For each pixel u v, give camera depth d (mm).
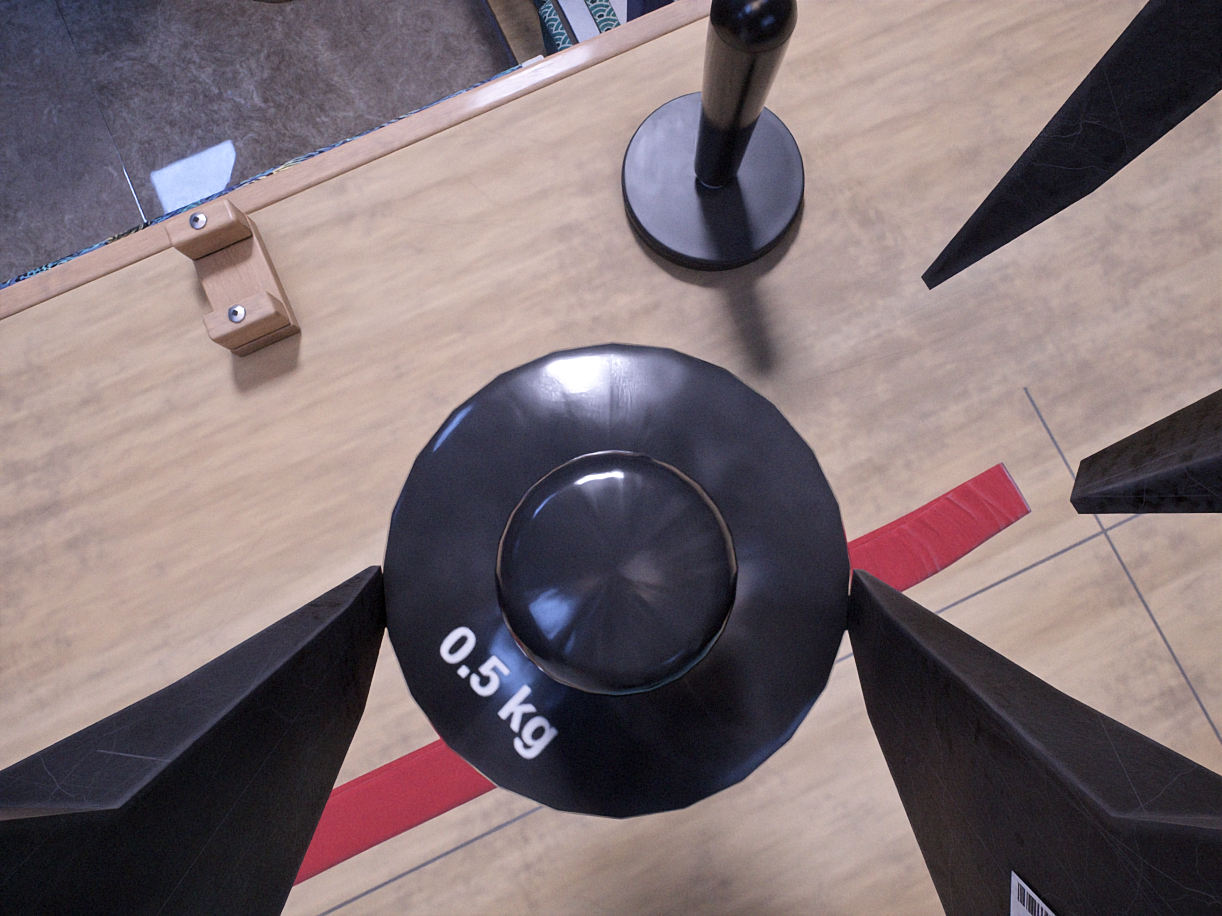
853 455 278
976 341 284
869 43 301
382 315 286
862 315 286
